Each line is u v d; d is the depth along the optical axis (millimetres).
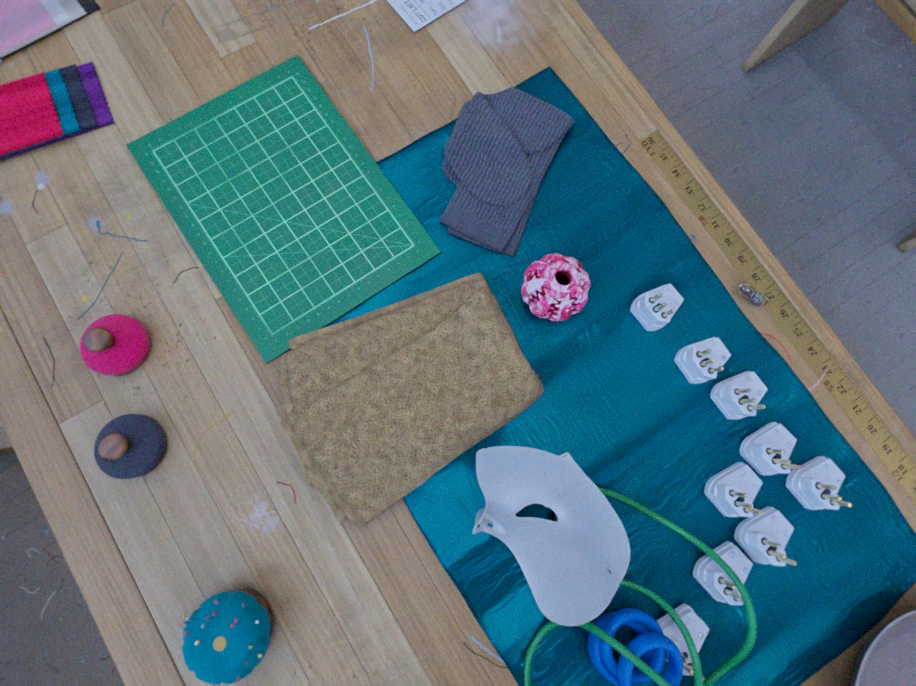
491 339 466
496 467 409
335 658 442
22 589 1249
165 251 510
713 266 544
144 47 558
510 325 515
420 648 448
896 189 1647
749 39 1739
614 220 548
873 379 1503
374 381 461
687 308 531
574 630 458
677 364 514
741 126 1662
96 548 449
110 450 432
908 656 462
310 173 534
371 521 468
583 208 548
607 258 538
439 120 561
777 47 1661
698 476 494
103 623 437
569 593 432
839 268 1574
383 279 514
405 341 480
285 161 536
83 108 534
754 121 1669
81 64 549
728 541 478
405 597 456
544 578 449
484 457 390
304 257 514
